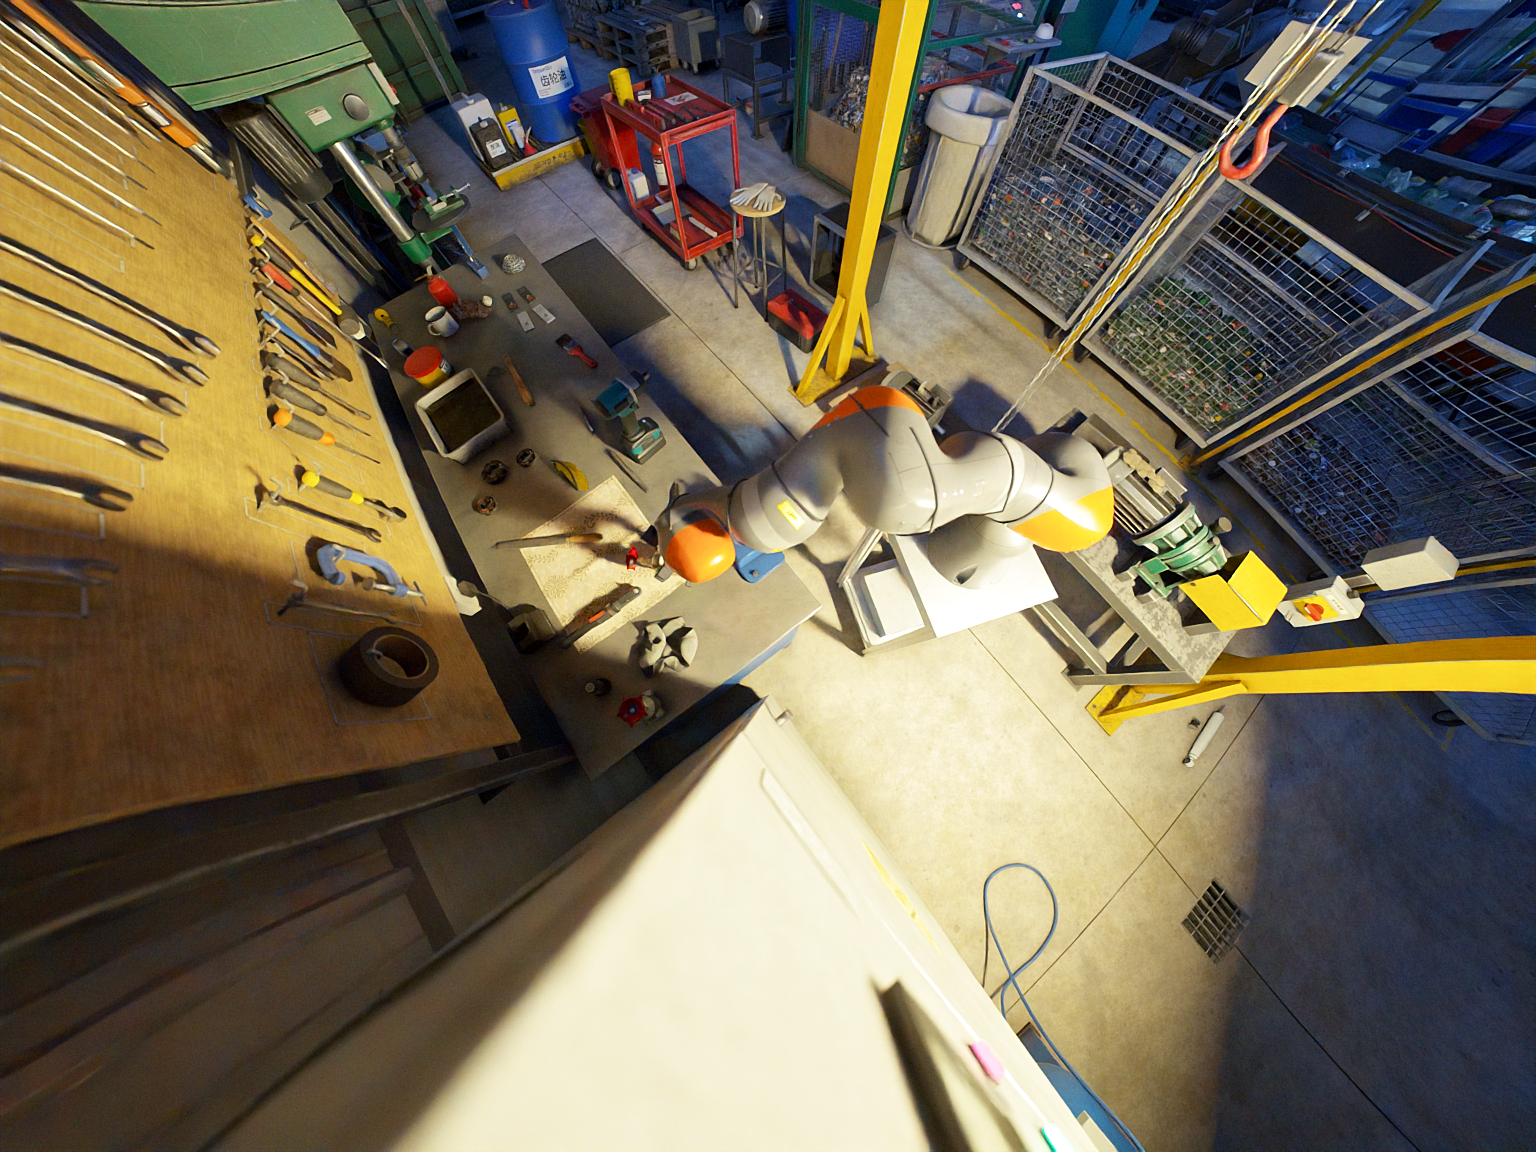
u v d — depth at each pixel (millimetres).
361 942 416
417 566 771
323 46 909
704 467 1161
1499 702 1556
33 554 245
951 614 993
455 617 789
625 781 1348
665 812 151
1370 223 1860
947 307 2530
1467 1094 1257
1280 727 1714
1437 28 4313
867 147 1219
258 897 350
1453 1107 1245
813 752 1536
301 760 355
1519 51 3077
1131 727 1727
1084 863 1555
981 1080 162
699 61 3601
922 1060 134
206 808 356
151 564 309
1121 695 1761
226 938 309
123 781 222
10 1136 221
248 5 821
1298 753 1673
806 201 2895
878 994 172
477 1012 53
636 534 1088
